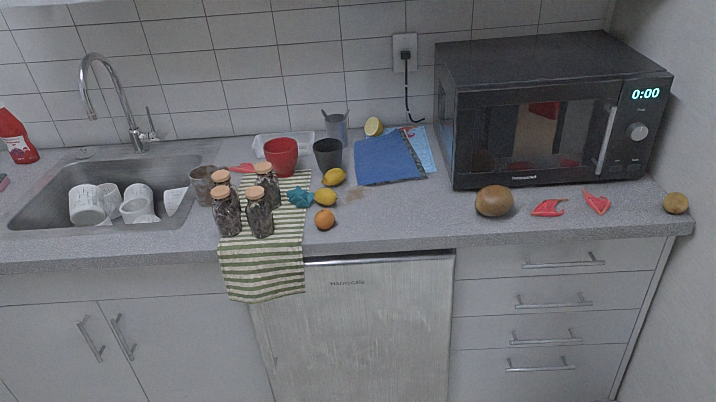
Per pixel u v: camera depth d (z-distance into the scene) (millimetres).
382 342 1361
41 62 1536
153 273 1267
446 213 1219
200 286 1294
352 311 1291
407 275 1217
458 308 1341
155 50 1513
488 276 1273
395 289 1245
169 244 1201
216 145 1627
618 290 1301
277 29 1476
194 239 1210
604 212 1168
